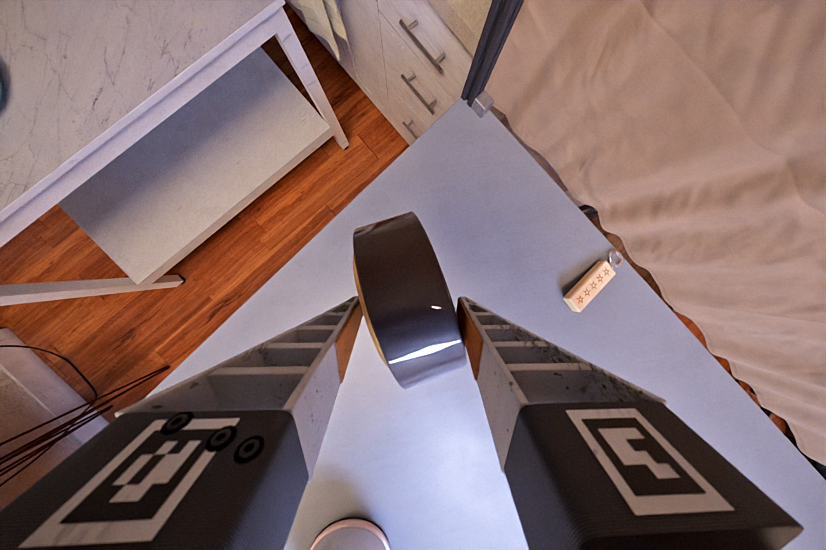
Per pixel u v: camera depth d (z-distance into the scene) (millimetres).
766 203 262
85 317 1224
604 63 276
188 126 1034
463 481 459
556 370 68
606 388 66
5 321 1195
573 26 278
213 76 615
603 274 453
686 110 258
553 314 470
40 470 997
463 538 461
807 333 330
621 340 483
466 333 104
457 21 471
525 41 322
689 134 270
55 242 1209
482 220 456
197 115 1037
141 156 1021
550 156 449
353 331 103
